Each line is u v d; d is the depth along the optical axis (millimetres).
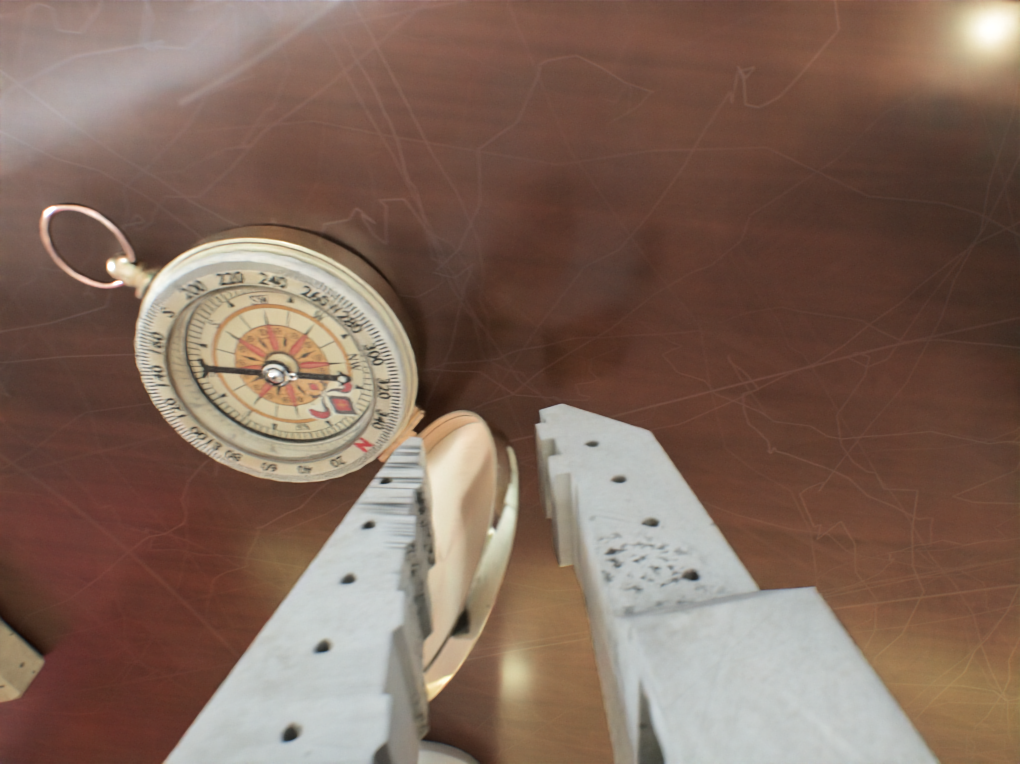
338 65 102
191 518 156
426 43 100
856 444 133
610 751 195
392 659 74
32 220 119
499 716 190
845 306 118
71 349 133
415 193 112
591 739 192
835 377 125
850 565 150
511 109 104
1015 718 174
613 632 74
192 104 107
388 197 113
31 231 120
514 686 182
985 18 94
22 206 118
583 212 112
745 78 100
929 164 104
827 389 127
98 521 158
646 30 97
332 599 80
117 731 206
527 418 135
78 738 209
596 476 96
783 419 131
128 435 144
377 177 111
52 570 168
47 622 180
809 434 132
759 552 150
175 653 184
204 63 103
